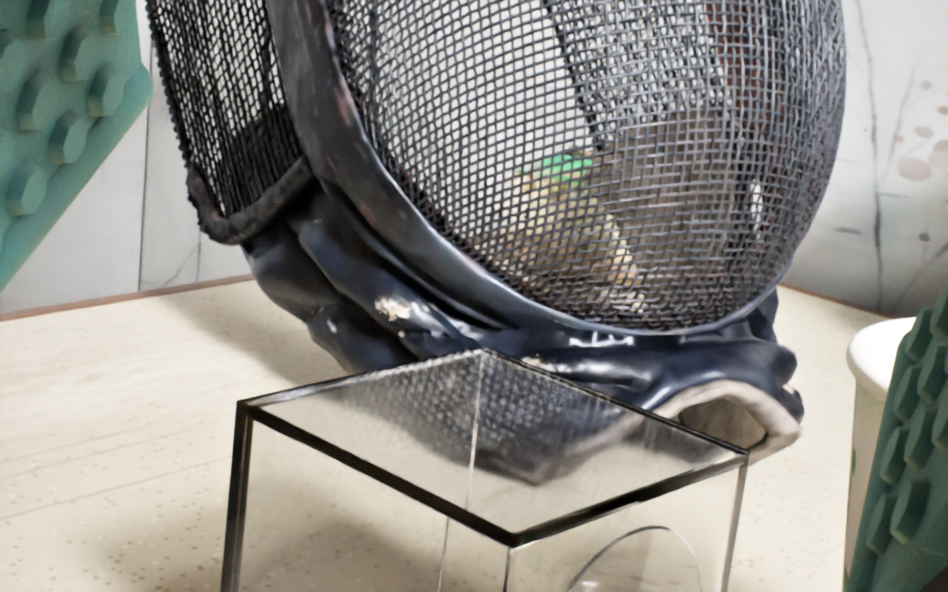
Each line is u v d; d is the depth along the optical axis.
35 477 0.457
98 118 0.086
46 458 0.470
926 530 0.065
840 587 0.447
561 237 0.458
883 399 0.271
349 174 0.484
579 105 0.445
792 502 0.505
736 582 0.442
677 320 0.490
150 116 1.131
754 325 0.542
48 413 0.505
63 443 0.483
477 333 0.491
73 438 0.487
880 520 0.072
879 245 0.768
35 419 0.499
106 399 0.523
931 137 0.744
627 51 0.446
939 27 0.734
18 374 0.536
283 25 0.509
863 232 0.772
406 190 0.473
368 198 0.481
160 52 0.620
